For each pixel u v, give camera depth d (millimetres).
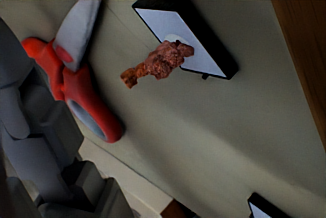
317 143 266
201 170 411
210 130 343
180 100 341
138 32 310
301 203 331
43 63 424
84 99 427
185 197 495
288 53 229
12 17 450
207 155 379
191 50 260
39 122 342
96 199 366
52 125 341
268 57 240
